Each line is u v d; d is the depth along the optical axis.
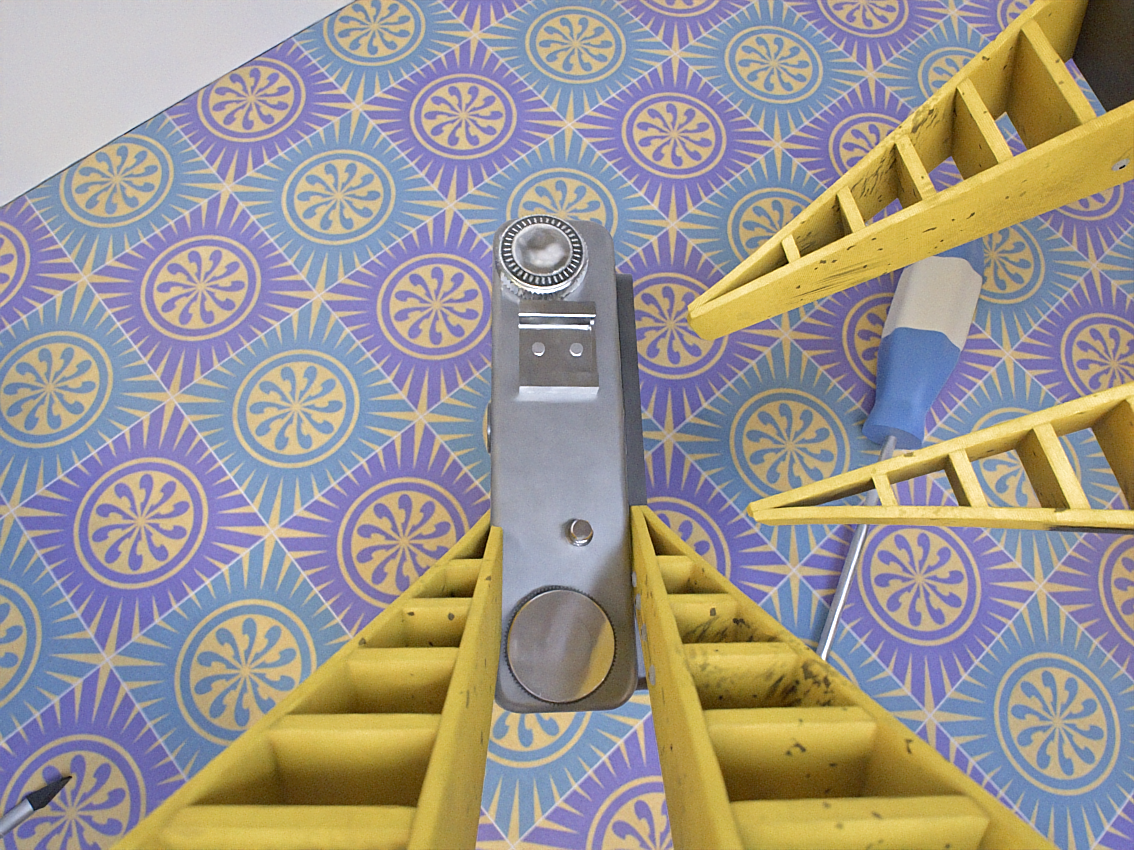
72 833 0.236
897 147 0.136
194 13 0.303
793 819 0.066
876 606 0.274
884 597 0.276
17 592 0.259
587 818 0.246
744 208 0.329
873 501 0.274
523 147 0.333
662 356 0.303
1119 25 0.124
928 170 0.153
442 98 0.340
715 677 0.094
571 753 0.252
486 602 0.109
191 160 0.321
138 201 0.313
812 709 0.081
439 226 0.317
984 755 0.259
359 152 0.327
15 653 0.252
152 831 0.065
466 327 0.302
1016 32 0.127
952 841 0.066
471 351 0.299
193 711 0.250
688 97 0.348
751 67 0.356
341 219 0.316
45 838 0.235
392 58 0.346
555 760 0.251
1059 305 0.322
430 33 0.352
